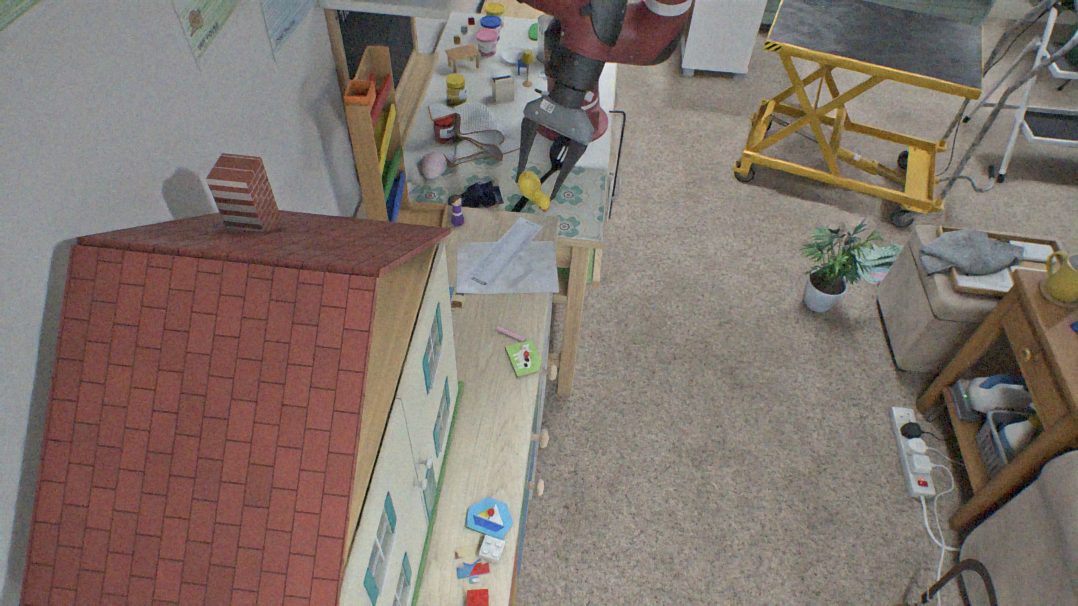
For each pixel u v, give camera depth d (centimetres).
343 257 70.8
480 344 136.5
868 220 282.7
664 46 162.2
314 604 64.4
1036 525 159.1
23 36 64.0
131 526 65.4
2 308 65.0
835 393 228.6
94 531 65.5
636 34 160.9
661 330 242.4
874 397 228.2
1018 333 180.1
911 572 192.0
